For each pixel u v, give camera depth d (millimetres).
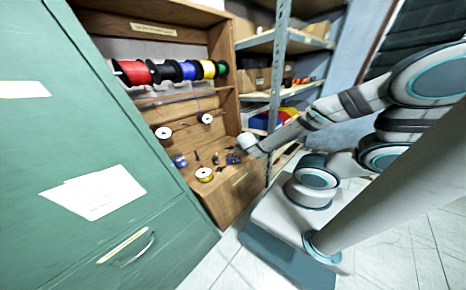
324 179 354
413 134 222
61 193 262
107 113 264
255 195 1276
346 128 1659
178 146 941
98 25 484
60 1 183
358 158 289
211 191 655
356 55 1249
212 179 719
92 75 230
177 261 690
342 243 253
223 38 724
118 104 284
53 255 293
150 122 745
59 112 221
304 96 1742
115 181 324
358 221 198
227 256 957
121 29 528
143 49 623
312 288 614
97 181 297
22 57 179
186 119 881
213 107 1031
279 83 742
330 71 1433
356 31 1167
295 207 466
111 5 454
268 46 919
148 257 521
